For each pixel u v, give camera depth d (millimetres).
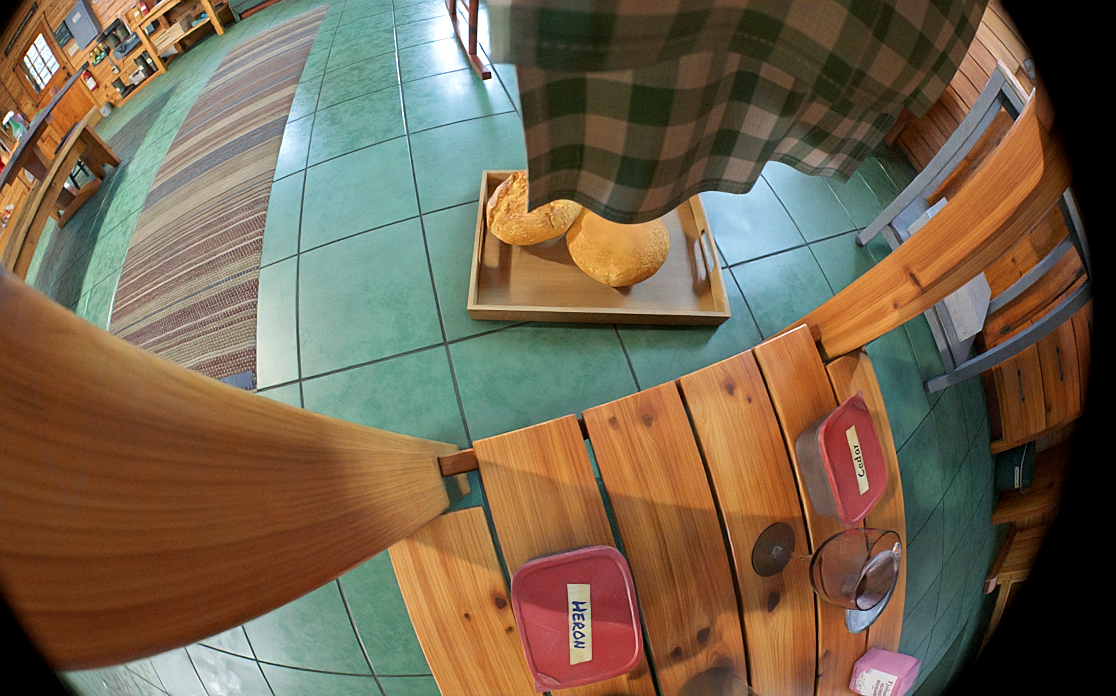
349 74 1087
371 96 1001
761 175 823
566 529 347
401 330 676
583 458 378
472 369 642
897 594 210
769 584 289
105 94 1696
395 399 624
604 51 62
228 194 866
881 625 191
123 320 714
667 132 117
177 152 1036
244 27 1767
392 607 472
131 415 56
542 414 607
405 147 879
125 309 730
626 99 107
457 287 707
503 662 281
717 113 130
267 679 361
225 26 1997
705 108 115
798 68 69
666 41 62
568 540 342
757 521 328
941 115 601
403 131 908
